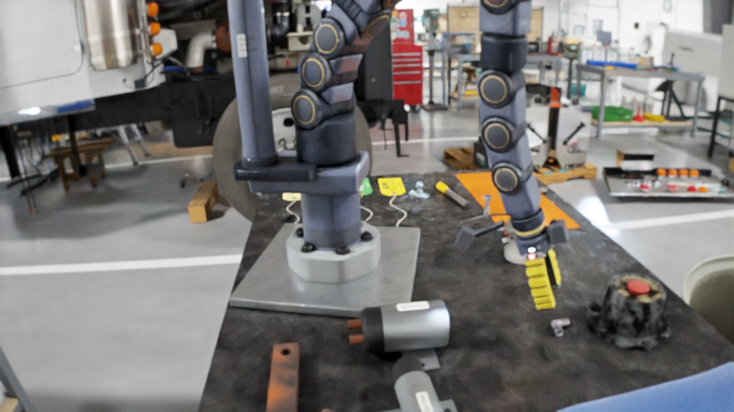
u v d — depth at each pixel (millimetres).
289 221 1009
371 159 2862
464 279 757
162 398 1779
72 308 2400
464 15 7199
